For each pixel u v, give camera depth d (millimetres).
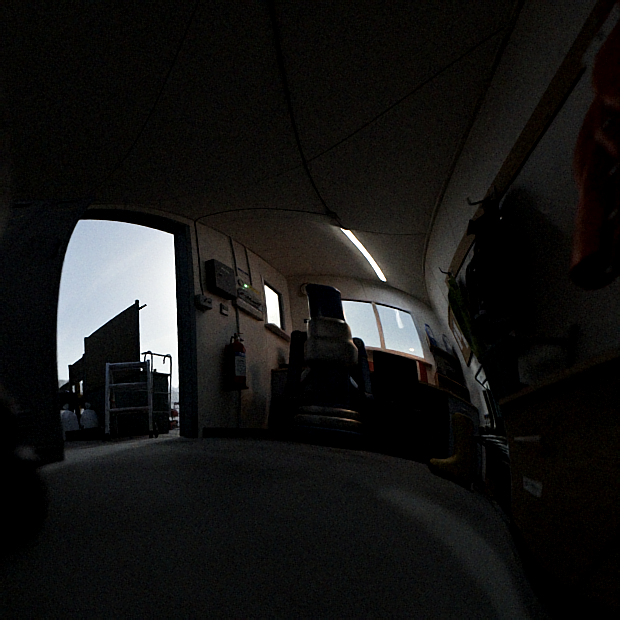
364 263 676
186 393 1674
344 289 1470
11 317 498
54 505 323
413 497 360
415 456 1488
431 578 136
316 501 313
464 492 523
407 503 320
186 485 393
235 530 230
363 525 235
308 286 1074
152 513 277
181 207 614
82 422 3329
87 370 3490
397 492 386
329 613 123
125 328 2522
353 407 2170
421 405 1539
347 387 1338
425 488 458
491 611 71
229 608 134
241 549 196
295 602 135
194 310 1385
